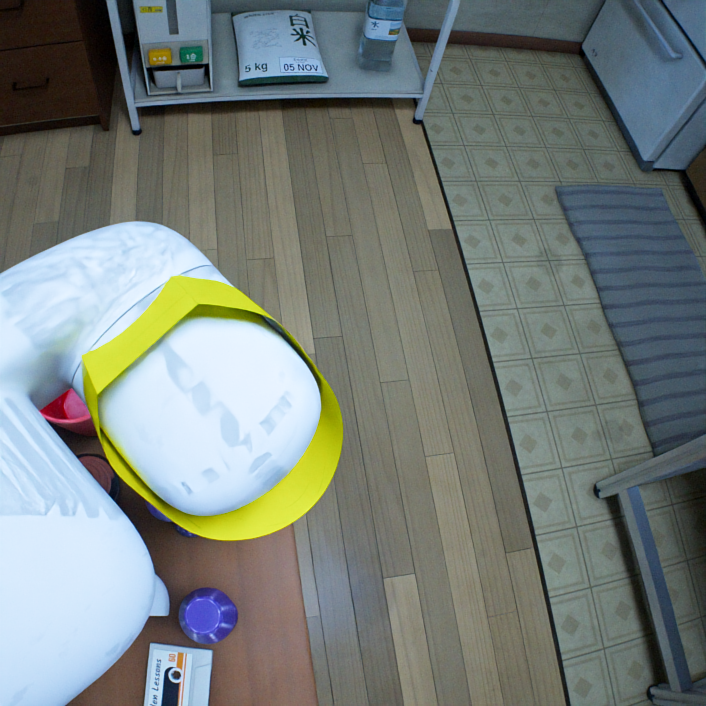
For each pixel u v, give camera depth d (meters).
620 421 1.495
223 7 1.783
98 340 0.195
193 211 1.595
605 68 1.956
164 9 1.320
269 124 1.764
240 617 0.566
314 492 0.253
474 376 1.494
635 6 1.727
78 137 1.662
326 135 1.772
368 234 1.634
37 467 0.158
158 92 1.568
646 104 1.776
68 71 1.424
